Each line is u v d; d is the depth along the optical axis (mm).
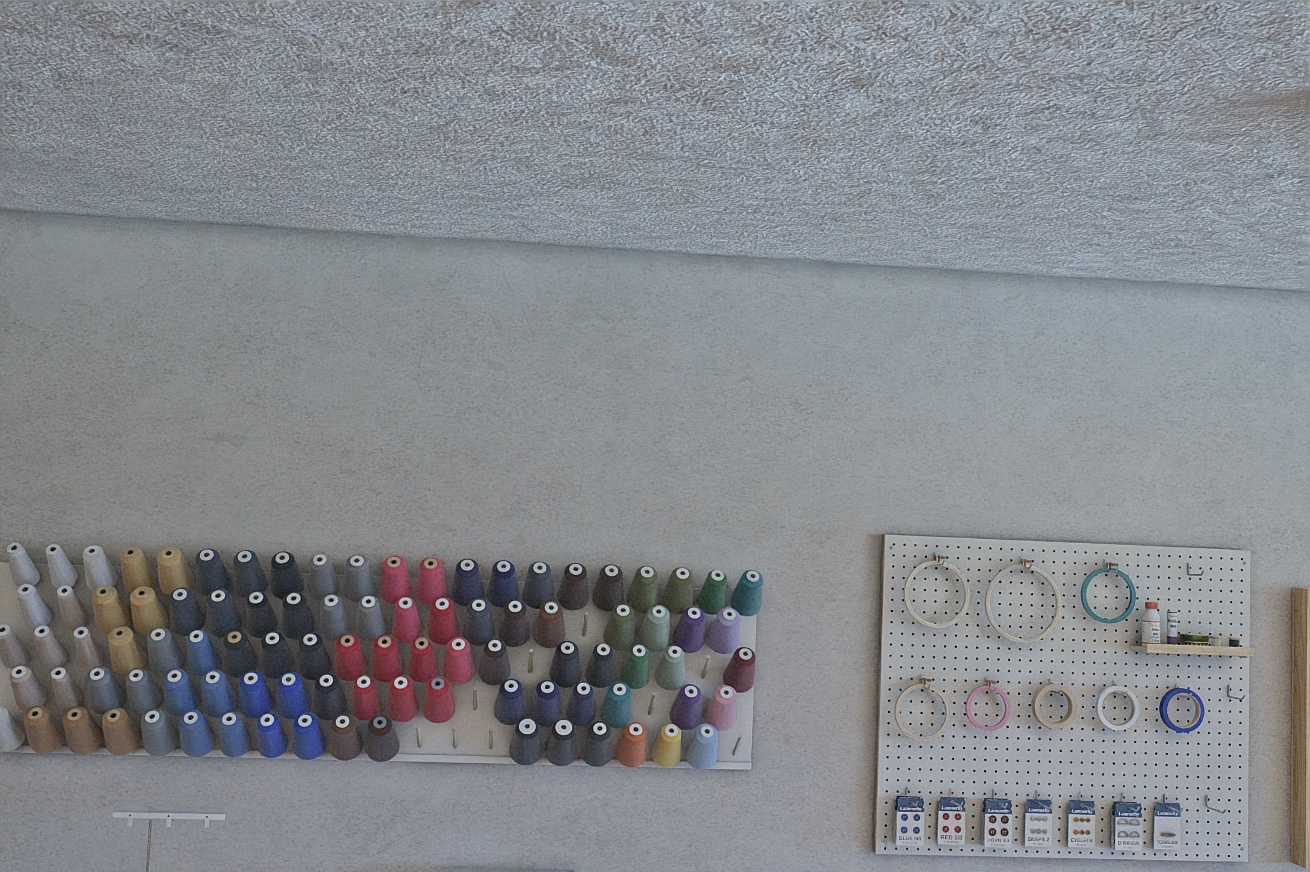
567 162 2310
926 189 2388
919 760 2984
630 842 2936
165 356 2906
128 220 2918
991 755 3001
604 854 2929
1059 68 1753
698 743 2849
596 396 2994
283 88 1973
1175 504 3112
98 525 2869
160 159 2409
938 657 3004
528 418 2976
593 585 2952
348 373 2943
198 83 1968
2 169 2533
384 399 2947
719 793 2962
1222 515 3122
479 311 2981
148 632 2801
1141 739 3038
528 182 2458
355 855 2876
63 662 2796
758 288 3048
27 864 2809
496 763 2919
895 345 3071
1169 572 3071
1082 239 2729
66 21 1738
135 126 2206
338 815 2878
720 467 3012
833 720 2999
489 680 2860
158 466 2889
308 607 2811
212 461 2901
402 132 2172
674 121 2051
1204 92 1823
